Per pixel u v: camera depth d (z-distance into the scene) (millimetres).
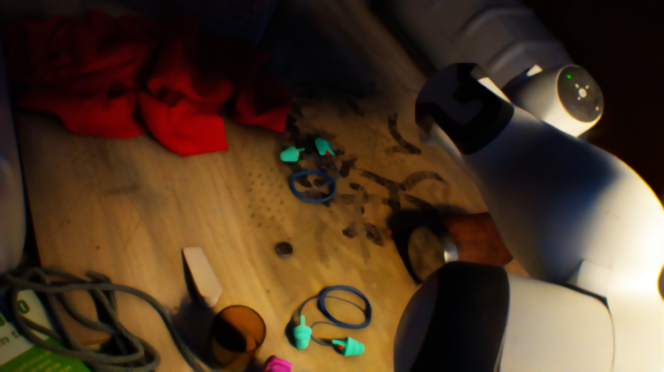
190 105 1159
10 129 930
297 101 1340
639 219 355
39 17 1273
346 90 1421
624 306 348
